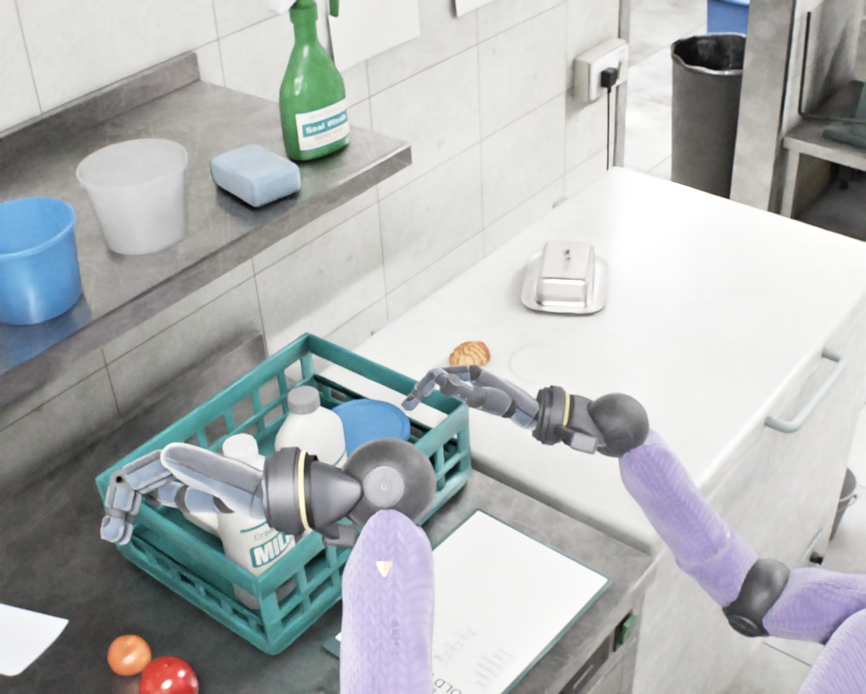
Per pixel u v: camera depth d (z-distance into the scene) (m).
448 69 1.990
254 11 1.584
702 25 5.458
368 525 0.784
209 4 1.514
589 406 1.202
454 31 1.964
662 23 5.499
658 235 2.096
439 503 1.518
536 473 1.573
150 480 0.830
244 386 1.566
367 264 2.004
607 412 1.166
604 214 2.172
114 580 1.455
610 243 2.080
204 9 1.511
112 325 1.059
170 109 1.452
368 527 0.783
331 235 1.898
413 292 2.148
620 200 2.216
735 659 2.132
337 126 1.293
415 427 1.582
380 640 0.771
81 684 1.315
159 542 1.487
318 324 1.954
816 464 2.082
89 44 1.385
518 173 2.296
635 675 1.630
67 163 1.335
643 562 1.436
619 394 1.183
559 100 2.323
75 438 1.600
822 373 1.874
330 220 1.882
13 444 1.512
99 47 1.399
